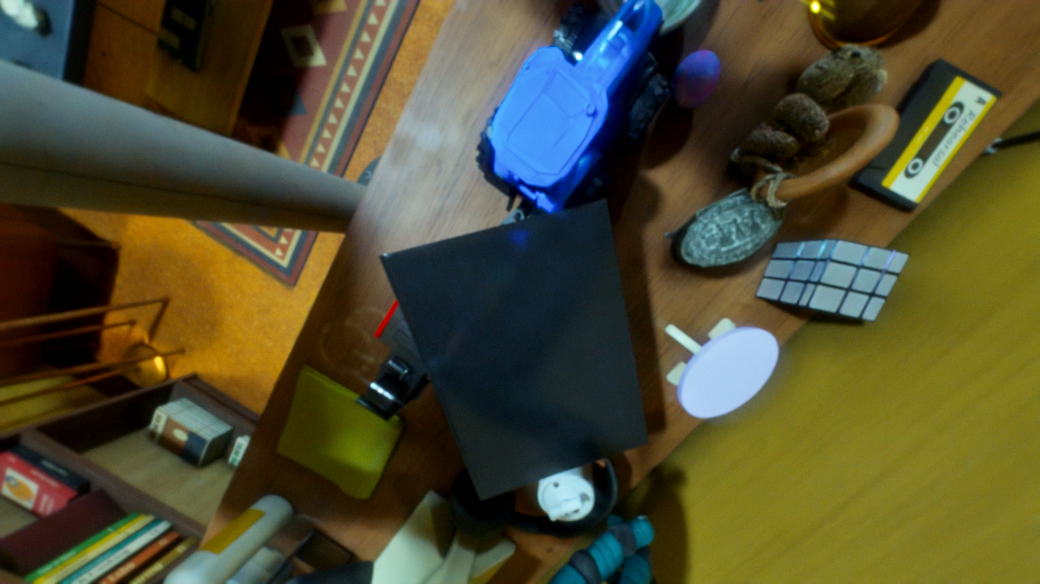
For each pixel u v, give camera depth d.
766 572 0.188
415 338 0.186
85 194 0.299
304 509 0.374
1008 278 0.174
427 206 0.264
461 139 0.247
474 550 0.310
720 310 0.266
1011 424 0.141
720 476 0.256
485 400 0.205
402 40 0.914
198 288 1.202
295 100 0.982
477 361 0.197
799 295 0.212
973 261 0.194
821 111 0.173
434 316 0.185
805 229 0.243
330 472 0.343
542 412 0.216
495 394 0.206
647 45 0.177
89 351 1.332
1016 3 0.197
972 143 0.218
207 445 1.194
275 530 0.350
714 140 0.232
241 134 1.025
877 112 0.149
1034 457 0.131
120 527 0.894
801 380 0.246
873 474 0.172
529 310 0.194
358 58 0.934
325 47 0.934
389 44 0.917
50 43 0.574
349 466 0.337
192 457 1.217
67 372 0.989
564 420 0.221
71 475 0.903
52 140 0.265
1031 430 0.135
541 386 0.210
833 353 0.236
